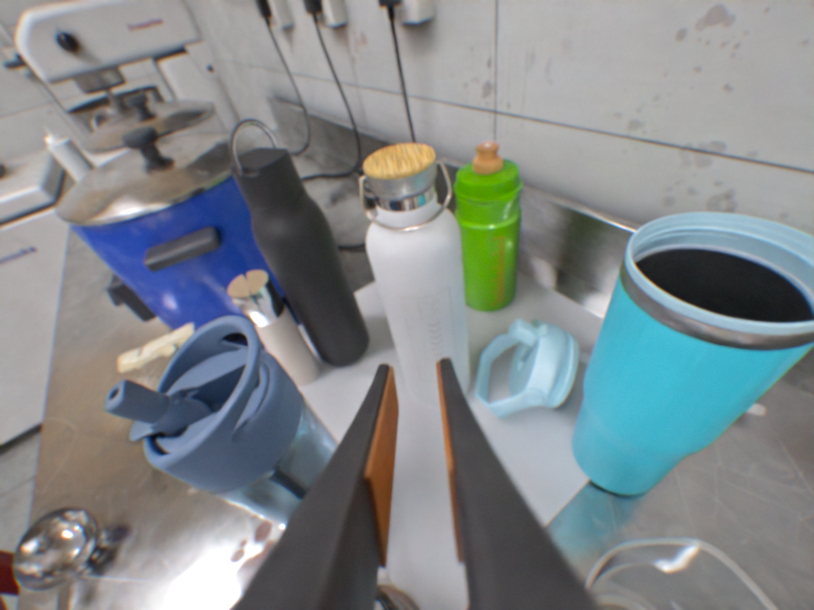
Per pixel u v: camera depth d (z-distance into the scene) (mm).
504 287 433
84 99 1541
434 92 568
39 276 1227
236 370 198
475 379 398
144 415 166
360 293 538
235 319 190
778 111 271
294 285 339
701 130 315
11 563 520
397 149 235
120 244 397
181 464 155
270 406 178
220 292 466
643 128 352
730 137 301
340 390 418
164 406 173
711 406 178
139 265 419
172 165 409
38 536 329
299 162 989
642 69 327
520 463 326
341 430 381
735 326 141
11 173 1282
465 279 442
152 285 442
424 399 373
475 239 386
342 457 61
